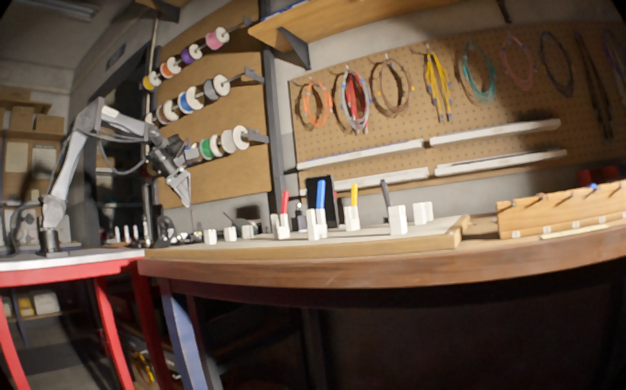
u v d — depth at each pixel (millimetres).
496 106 804
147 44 1747
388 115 977
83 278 2200
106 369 1509
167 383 690
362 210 1034
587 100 639
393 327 972
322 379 1017
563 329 676
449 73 873
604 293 606
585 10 595
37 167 2303
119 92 3312
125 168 3071
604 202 248
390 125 974
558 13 660
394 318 972
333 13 935
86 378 1314
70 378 1251
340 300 394
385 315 988
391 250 349
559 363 663
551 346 691
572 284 250
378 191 995
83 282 2191
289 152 1174
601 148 623
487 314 819
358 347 1031
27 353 1374
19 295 1910
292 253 413
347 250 375
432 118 906
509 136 787
